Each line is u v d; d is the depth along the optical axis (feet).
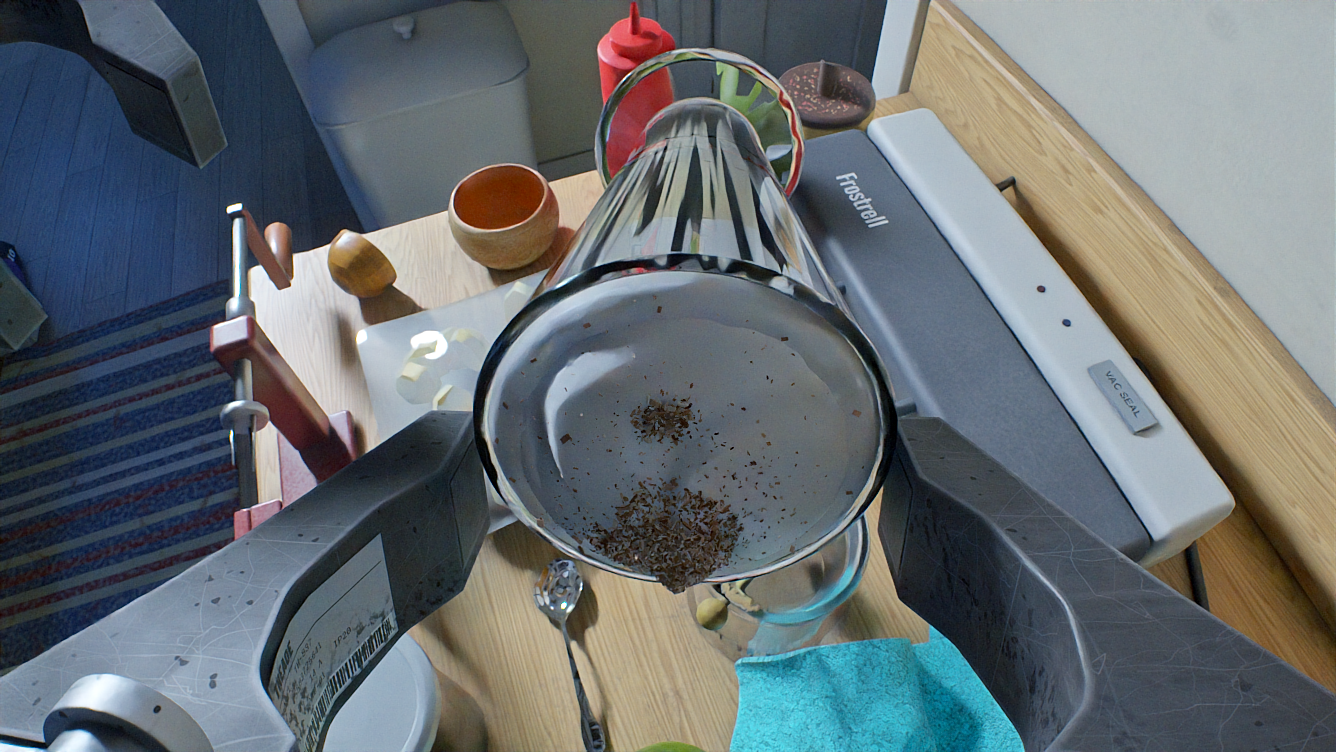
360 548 0.363
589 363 0.391
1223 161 1.495
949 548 0.387
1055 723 0.296
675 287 0.383
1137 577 0.317
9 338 0.415
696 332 0.386
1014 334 1.630
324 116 4.301
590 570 1.586
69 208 6.647
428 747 1.053
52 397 5.428
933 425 0.445
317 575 0.334
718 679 1.457
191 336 5.721
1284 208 1.387
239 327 1.409
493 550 1.614
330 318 1.976
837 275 1.755
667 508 0.392
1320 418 1.368
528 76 5.619
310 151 6.924
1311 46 1.225
